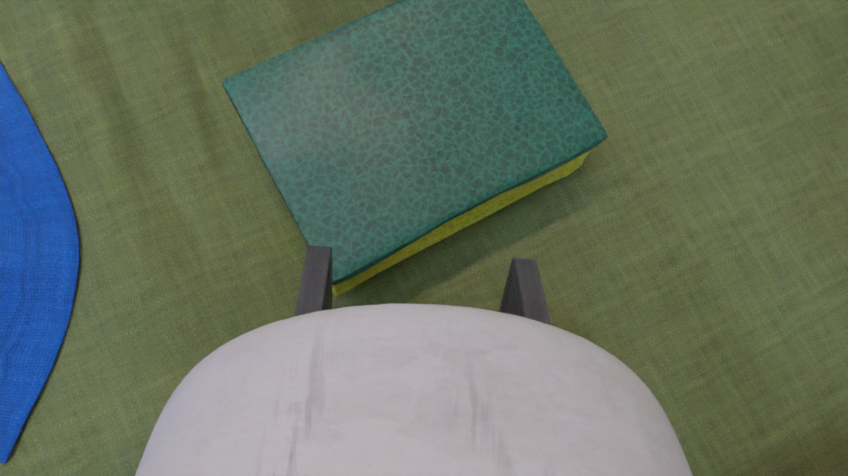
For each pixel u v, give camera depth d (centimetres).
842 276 18.3
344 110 15.3
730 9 19.7
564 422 6.9
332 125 15.2
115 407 15.7
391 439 6.3
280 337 7.8
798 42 19.7
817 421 17.4
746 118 19.0
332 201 14.9
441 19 16.1
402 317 7.8
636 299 17.6
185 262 16.6
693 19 19.5
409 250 16.6
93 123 17.0
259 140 15.0
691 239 18.1
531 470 6.3
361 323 7.7
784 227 18.5
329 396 6.8
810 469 17.1
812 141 19.1
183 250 16.6
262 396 7.0
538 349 7.7
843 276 18.3
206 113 17.4
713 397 17.3
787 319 17.9
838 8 20.2
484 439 6.4
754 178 18.7
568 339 8.2
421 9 16.1
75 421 15.5
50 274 15.8
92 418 15.6
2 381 15.3
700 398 17.2
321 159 15.0
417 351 7.2
